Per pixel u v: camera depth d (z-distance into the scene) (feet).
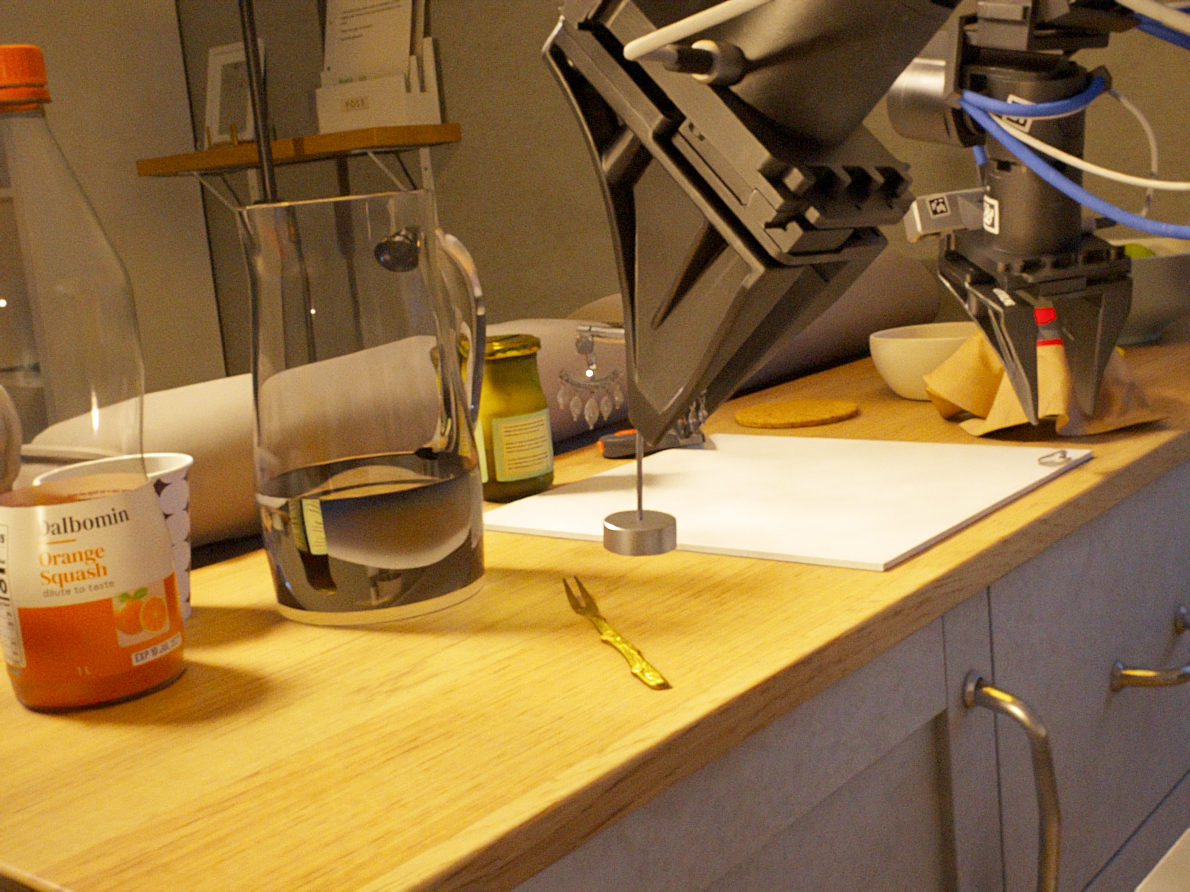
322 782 1.792
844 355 5.103
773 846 2.158
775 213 1.264
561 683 2.060
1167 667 3.415
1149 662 3.318
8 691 2.269
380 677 2.161
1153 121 5.921
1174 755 3.472
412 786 1.753
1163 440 3.256
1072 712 2.971
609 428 4.319
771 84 1.295
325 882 1.529
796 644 2.129
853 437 3.626
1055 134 2.832
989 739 2.667
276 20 9.067
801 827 2.218
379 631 2.390
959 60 2.890
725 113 1.281
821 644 2.124
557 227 7.971
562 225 7.946
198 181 9.726
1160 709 3.385
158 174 9.146
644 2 1.342
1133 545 3.215
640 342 1.464
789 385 4.552
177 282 9.627
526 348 3.208
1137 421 3.368
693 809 1.952
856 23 1.255
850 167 1.363
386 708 2.028
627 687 2.018
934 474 3.068
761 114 1.310
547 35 7.768
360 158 8.830
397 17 8.110
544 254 8.065
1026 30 2.738
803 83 1.290
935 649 2.489
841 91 1.299
